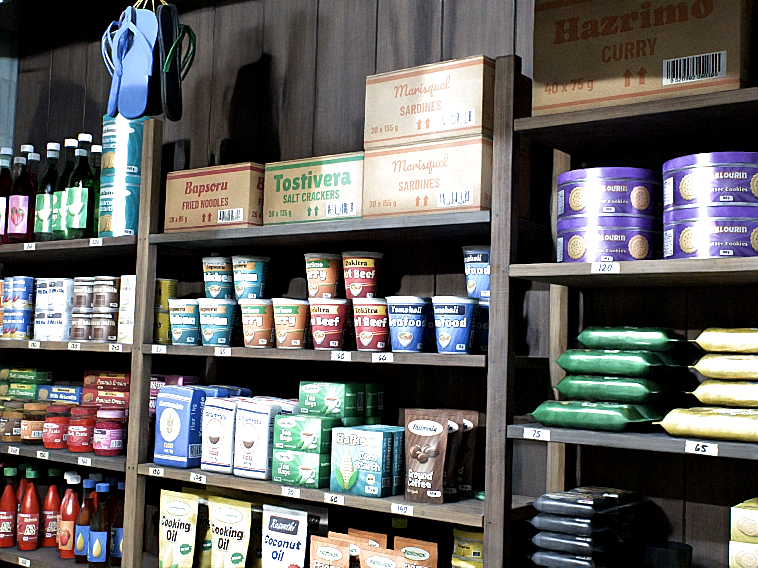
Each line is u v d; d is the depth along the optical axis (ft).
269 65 7.996
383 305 6.296
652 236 5.379
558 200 5.635
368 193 6.270
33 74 10.067
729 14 4.882
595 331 5.761
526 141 6.200
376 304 6.282
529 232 5.980
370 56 7.359
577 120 5.279
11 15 10.231
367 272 6.754
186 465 7.041
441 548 6.639
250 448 6.645
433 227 5.892
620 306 5.999
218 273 7.531
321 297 6.976
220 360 7.977
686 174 4.979
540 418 5.337
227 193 6.983
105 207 7.824
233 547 6.836
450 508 5.647
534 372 6.318
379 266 6.830
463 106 5.849
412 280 6.958
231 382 7.982
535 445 6.273
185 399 7.106
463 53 6.841
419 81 6.070
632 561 5.640
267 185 6.894
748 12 4.966
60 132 9.707
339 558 6.199
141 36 6.577
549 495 5.369
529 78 6.250
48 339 8.154
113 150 7.829
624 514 5.537
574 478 6.093
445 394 6.715
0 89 10.089
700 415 4.814
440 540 6.649
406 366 6.932
